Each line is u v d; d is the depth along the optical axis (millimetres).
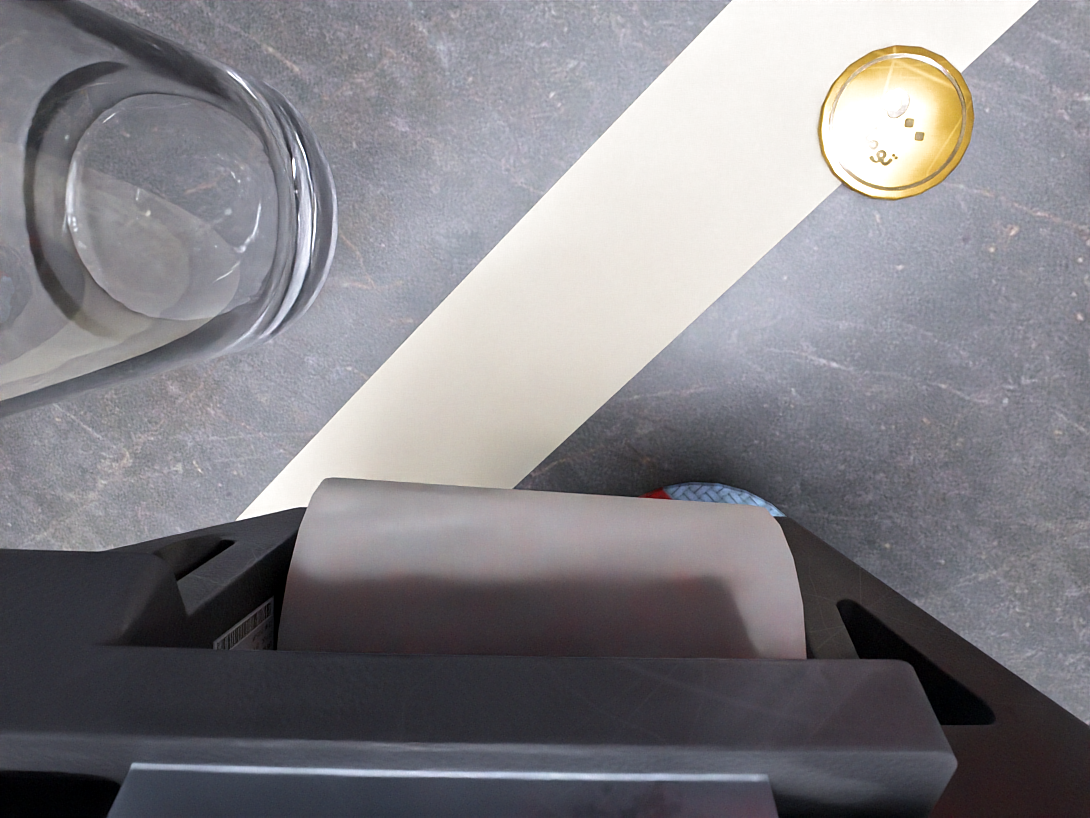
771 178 132
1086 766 72
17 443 167
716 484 144
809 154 130
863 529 142
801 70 128
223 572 74
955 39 123
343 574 82
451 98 138
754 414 141
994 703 79
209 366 156
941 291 131
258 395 156
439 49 136
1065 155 124
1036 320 130
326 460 156
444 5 135
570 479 149
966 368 133
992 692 80
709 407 142
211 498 162
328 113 142
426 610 81
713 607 84
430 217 143
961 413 135
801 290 135
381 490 93
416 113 139
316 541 84
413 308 147
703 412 142
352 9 137
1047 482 135
